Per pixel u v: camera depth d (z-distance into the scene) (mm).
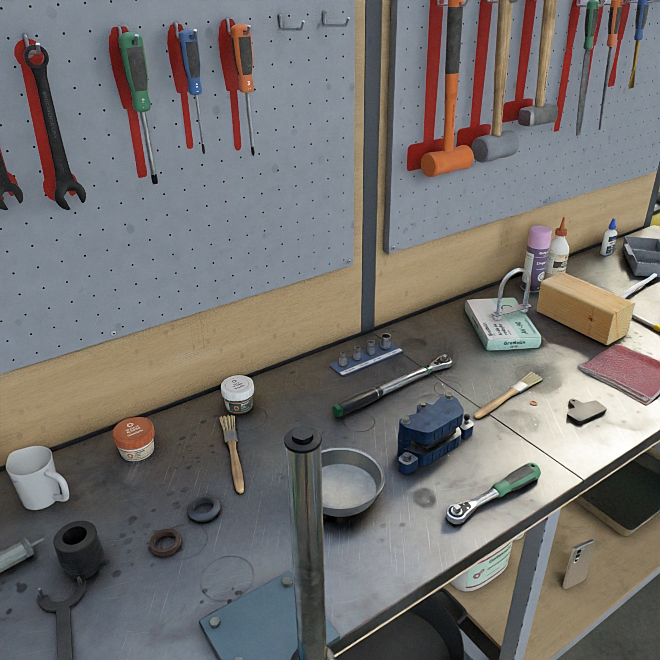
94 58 953
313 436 578
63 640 862
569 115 1637
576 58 1562
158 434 1242
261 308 1359
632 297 1700
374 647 1603
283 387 1371
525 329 1508
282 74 1138
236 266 1253
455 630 1564
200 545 1009
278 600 911
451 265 1652
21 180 966
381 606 912
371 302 1540
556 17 1464
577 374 1399
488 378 1390
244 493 1105
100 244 1079
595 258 1914
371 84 1278
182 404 1323
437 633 1634
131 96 1004
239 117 1126
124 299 1147
